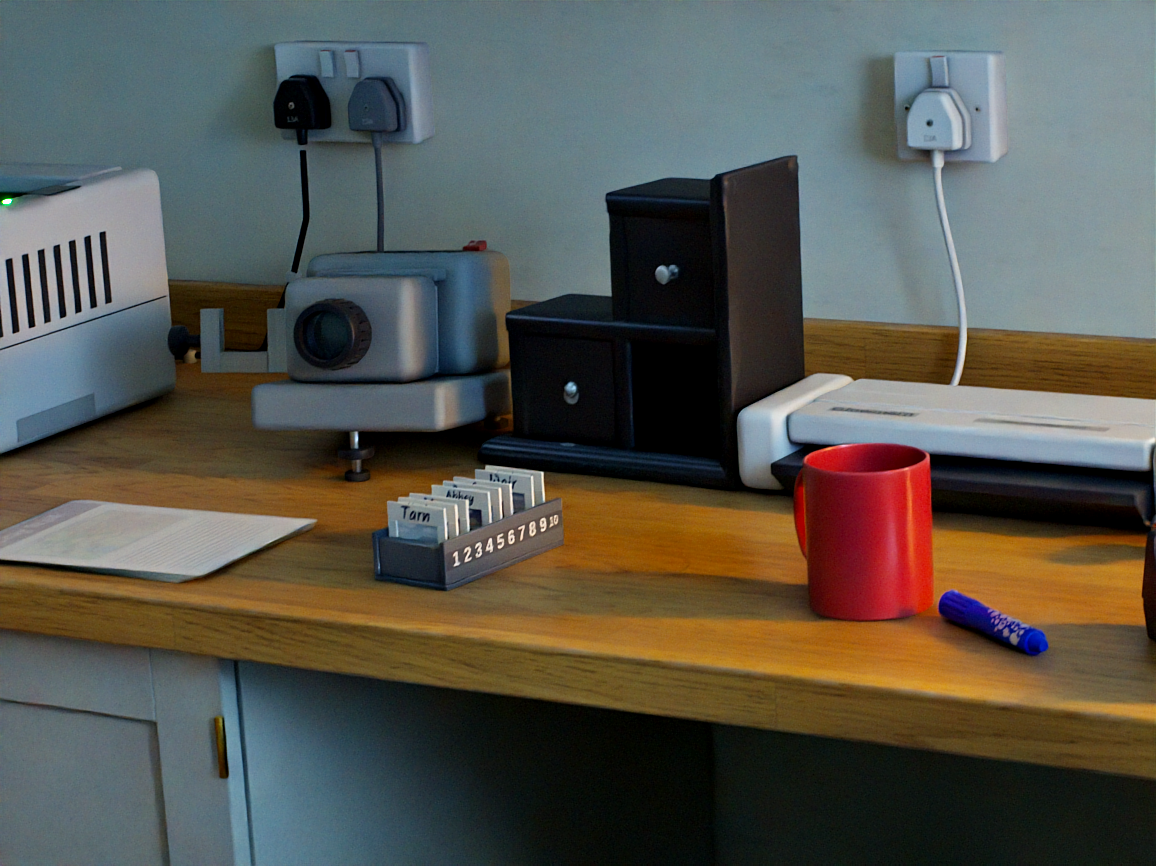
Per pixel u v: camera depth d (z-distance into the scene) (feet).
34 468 8.881
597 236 9.524
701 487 8.285
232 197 10.157
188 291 10.240
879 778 9.447
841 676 6.760
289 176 10.030
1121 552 7.512
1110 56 8.612
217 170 10.163
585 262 9.564
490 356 8.870
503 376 8.908
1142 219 8.667
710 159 9.280
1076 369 8.784
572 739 9.022
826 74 9.039
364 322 8.355
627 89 9.366
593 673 7.033
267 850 7.881
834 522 7.085
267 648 7.469
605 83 9.398
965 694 6.604
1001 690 6.615
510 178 9.630
